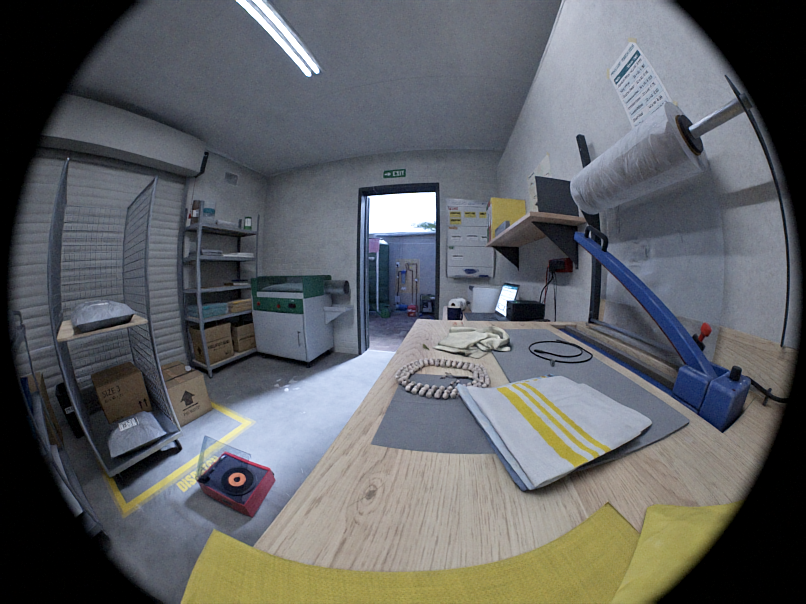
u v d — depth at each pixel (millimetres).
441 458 170
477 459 165
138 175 934
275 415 1400
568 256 864
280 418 1376
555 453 135
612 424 144
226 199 2224
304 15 559
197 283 1631
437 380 334
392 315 5667
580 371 304
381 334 3890
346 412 1573
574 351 400
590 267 749
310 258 2890
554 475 109
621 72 251
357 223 2728
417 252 6124
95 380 398
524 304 1048
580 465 113
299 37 727
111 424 371
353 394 1859
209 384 1603
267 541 67
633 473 86
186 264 1765
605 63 293
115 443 300
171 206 1437
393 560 72
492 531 88
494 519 98
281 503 672
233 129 1573
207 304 1851
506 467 145
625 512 56
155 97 588
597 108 466
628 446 116
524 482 120
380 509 114
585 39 299
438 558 72
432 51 991
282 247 2963
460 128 2014
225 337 2034
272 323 2326
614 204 435
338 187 2738
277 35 636
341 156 2670
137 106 512
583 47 341
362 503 119
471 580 52
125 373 644
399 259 6210
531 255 1480
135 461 360
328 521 98
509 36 725
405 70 1206
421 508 116
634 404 174
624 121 360
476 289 1638
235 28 450
